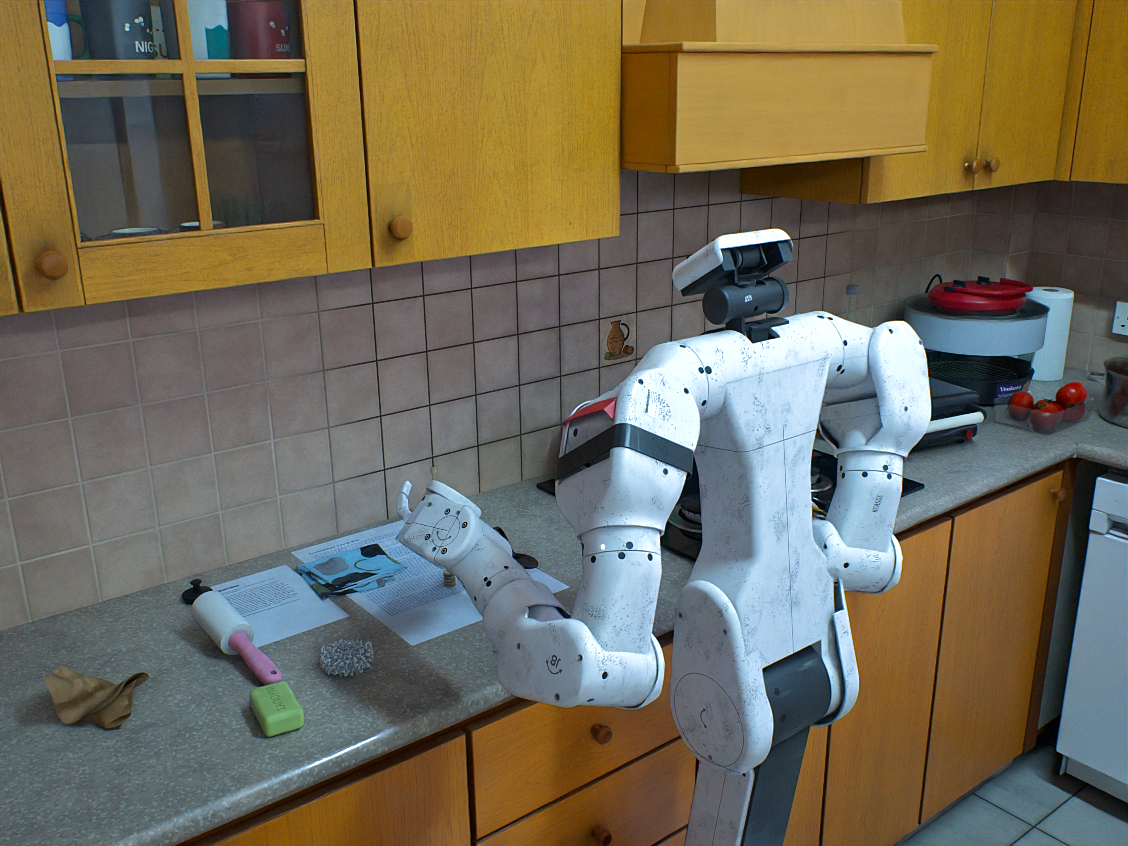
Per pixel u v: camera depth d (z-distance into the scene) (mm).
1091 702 2477
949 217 2905
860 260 2706
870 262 2734
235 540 1818
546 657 1117
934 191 2249
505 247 1602
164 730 1355
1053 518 2412
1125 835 2485
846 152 1842
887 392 1386
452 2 1450
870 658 2064
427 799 1438
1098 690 2457
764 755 1345
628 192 2174
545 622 1137
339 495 1924
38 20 1151
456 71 1479
